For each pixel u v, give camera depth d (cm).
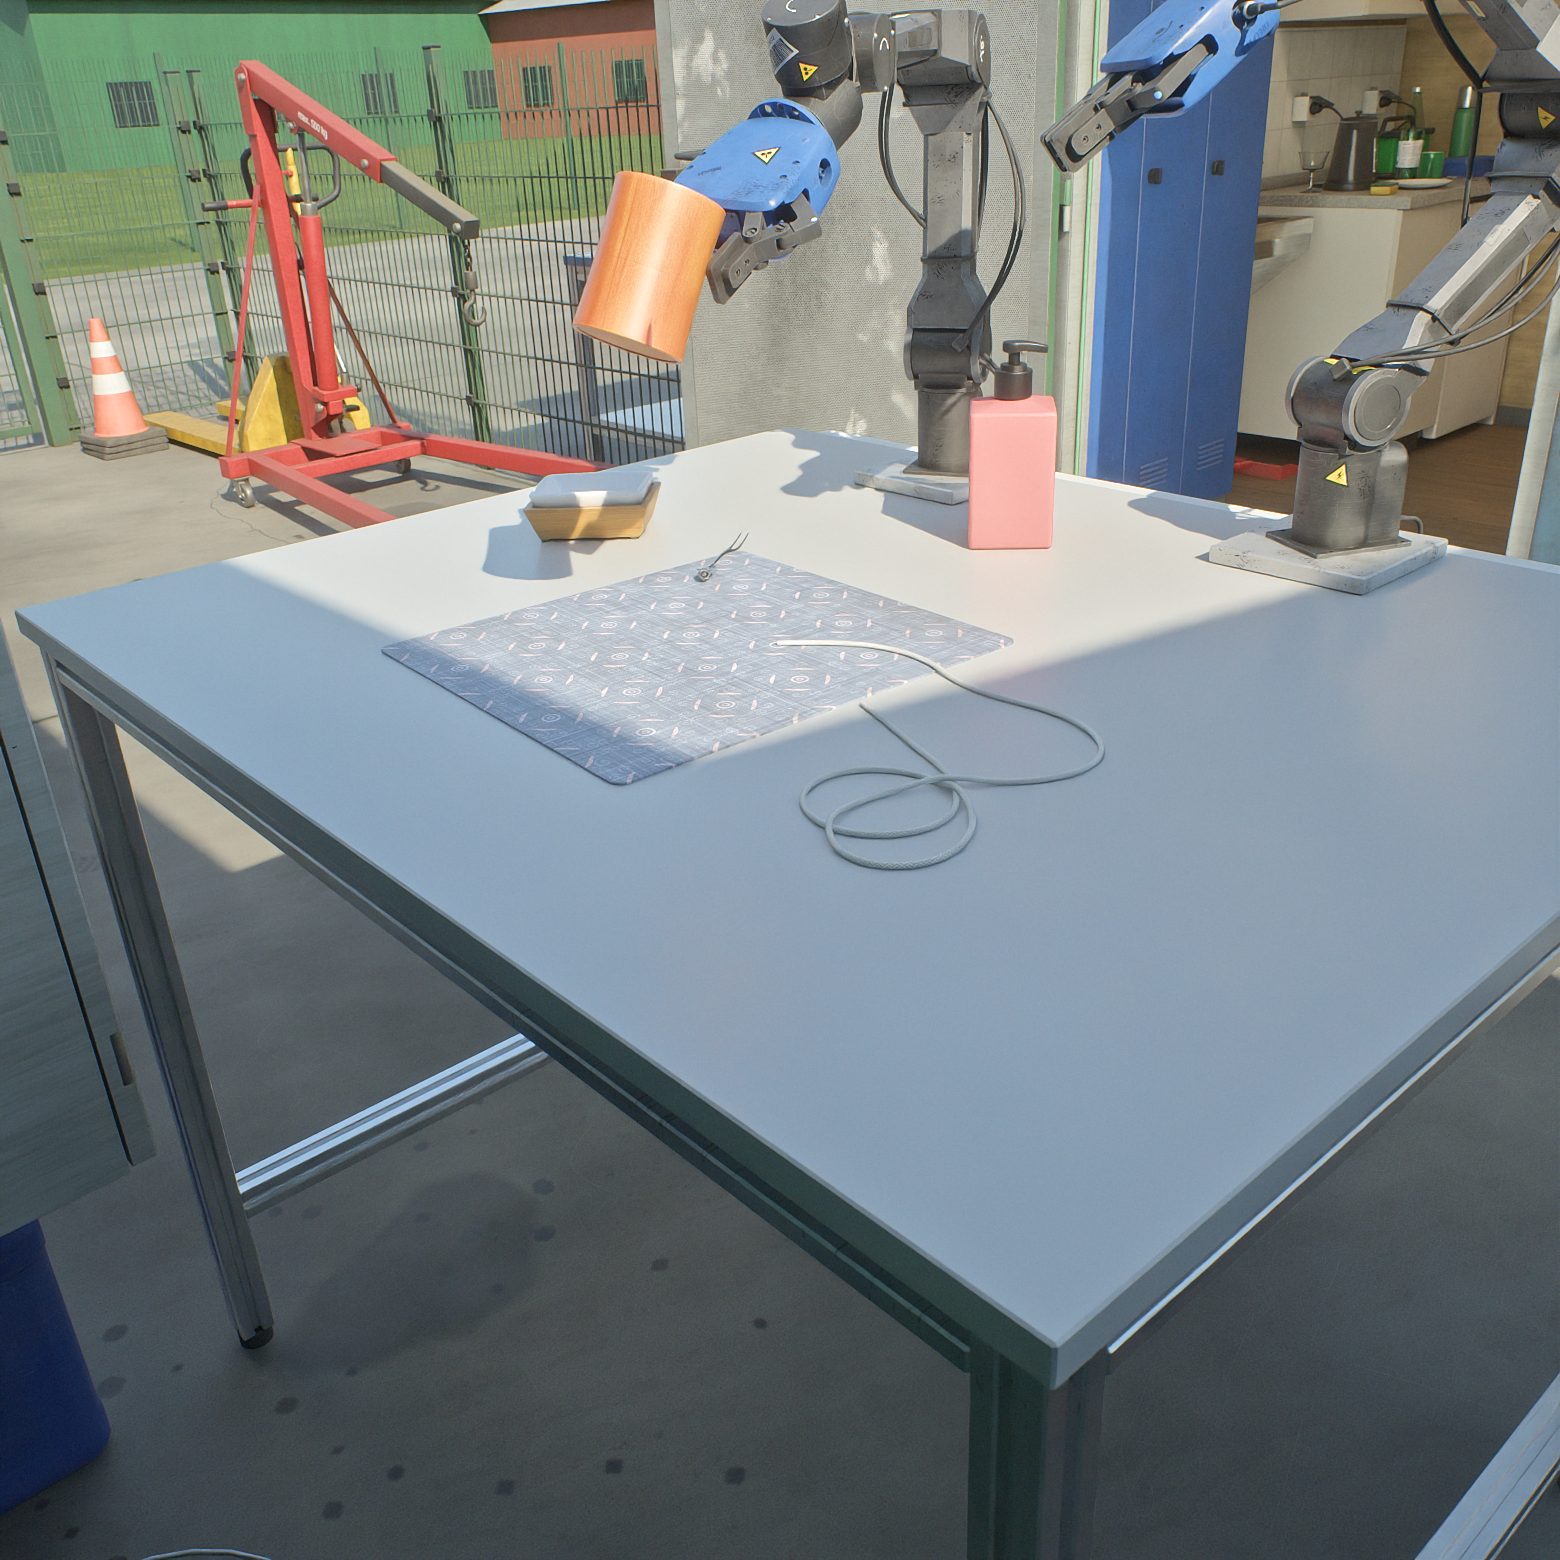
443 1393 163.2
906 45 121.2
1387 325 120.3
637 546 141.6
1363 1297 169.5
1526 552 287.5
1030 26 319.0
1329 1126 61.5
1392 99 523.1
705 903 78.9
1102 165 361.7
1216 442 435.8
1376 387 117.2
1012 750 94.9
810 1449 154.2
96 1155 102.8
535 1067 186.2
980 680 106.1
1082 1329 51.4
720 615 121.4
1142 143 370.6
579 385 504.8
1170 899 77.0
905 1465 151.9
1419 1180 186.7
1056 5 314.6
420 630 122.1
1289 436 510.8
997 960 72.5
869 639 114.5
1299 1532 142.9
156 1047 152.7
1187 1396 158.1
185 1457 157.1
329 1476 154.0
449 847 86.3
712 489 160.4
